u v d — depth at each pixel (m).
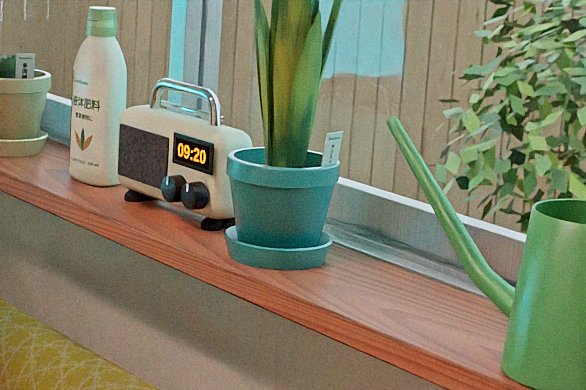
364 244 1.431
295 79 1.304
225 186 1.433
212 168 1.423
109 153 1.604
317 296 1.251
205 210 1.443
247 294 1.300
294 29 1.294
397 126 1.221
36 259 1.815
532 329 1.050
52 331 1.402
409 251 1.417
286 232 1.323
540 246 1.045
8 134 1.743
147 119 1.509
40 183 1.612
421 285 1.307
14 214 1.852
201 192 1.426
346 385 1.357
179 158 1.462
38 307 1.822
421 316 1.214
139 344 1.639
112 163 1.609
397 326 1.182
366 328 1.178
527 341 1.054
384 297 1.262
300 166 1.334
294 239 1.328
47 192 1.578
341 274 1.326
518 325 1.064
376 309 1.225
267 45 1.353
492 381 1.070
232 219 1.468
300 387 1.412
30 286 1.834
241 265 1.333
